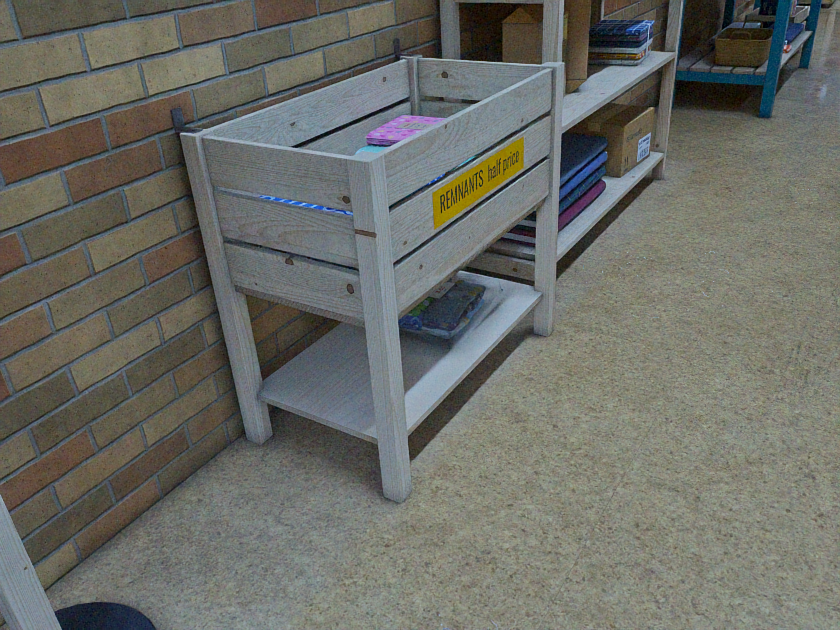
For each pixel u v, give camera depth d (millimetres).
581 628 1265
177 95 1402
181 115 1417
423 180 1354
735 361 1932
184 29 1382
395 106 1942
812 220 2679
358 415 1596
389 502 1556
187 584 1398
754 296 2222
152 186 1401
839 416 1714
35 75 1166
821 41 5442
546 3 1883
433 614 1307
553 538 1444
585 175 2506
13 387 1254
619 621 1273
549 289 2016
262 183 1354
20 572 1069
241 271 1504
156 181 1406
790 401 1773
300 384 1712
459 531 1474
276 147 1298
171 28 1358
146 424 1521
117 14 1261
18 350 1246
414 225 1363
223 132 1454
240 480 1643
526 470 1617
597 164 2590
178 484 1638
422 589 1356
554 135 1803
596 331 2101
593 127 2808
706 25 4688
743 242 2552
